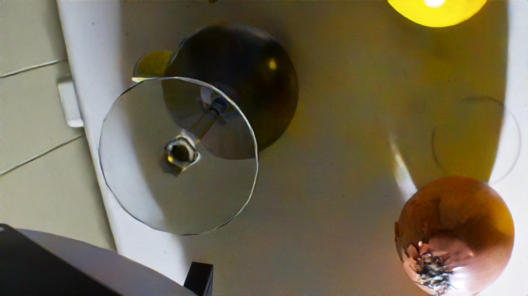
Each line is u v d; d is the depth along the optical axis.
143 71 0.357
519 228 0.353
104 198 0.438
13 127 0.475
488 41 0.328
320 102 0.369
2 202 0.450
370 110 0.361
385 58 0.349
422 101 0.350
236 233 0.411
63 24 0.407
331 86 0.364
